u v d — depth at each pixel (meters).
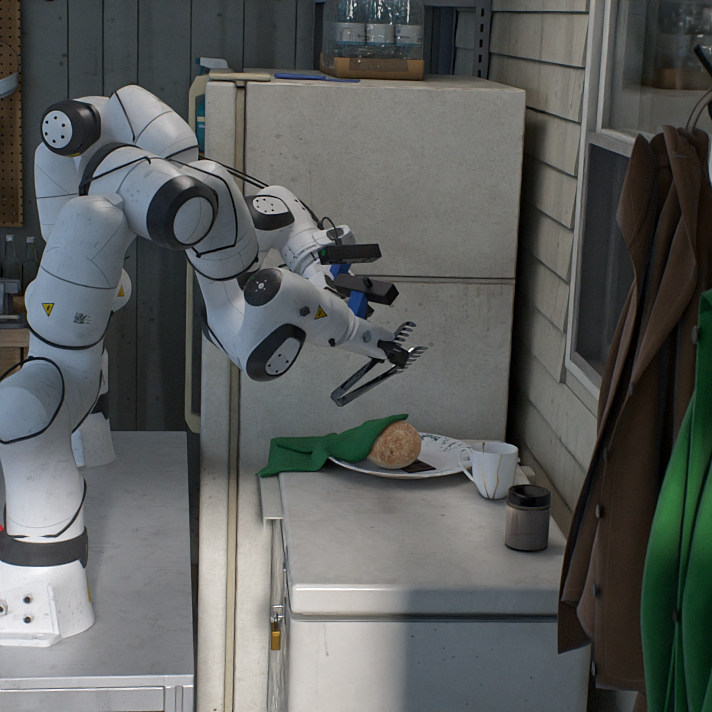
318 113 3.016
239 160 3.036
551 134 3.048
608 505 1.903
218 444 3.153
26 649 2.086
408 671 2.328
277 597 2.795
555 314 2.966
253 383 3.130
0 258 4.417
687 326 1.848
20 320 3.888
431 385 3.163
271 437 3.160
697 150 1.832
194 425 3.795
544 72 3.135
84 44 4.296
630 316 1.905
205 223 2.043
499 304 3.136
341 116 3.021
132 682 2.018
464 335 3.145
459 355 3.154
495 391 3.178
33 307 2.045
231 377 3.136
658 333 1.846
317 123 3.021
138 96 2.728
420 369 3.153
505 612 2.321
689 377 1.847
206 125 3.008
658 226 1.872
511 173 3.076
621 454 1.891
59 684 2.006
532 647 2.336
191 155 2.728
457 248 3.102
